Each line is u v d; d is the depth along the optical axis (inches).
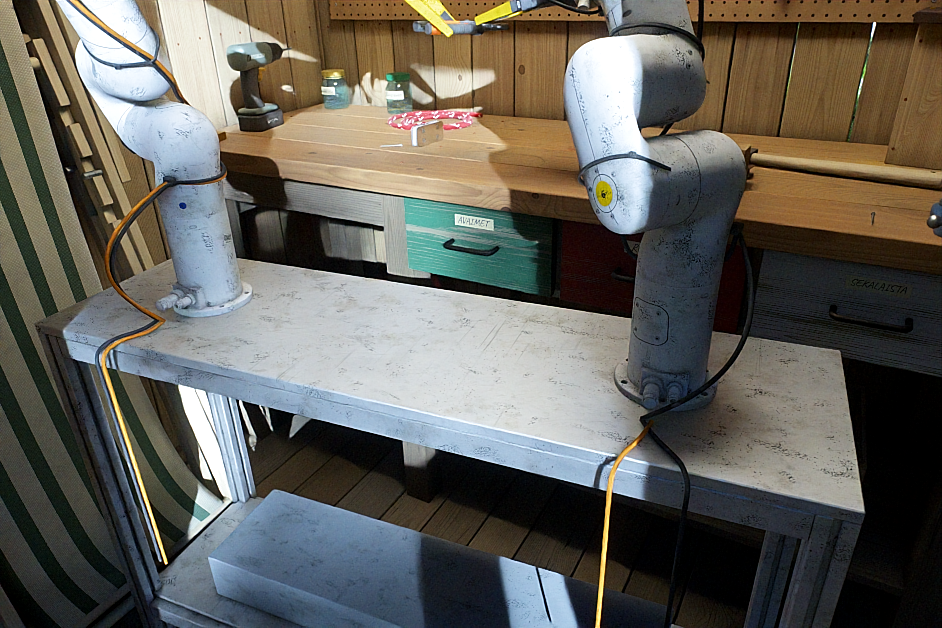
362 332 38.82
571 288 48.75
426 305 41.82
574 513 66.30
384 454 75.26
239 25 68.86
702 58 28.41
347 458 74.79
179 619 50.34
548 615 44.36
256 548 50.23
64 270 53.10
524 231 48.74
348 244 85.23
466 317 40.21
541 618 44.16
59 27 50.14
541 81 67.95
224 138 63.70
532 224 48.18
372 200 55.73
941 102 46.82
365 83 78.46
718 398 31.96
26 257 50.36
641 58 25.80
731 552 61.37
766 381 33.18
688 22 27.47
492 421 30.75
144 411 60.03
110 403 39.24
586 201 44.51
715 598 56.92
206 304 41.42
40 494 52.35
